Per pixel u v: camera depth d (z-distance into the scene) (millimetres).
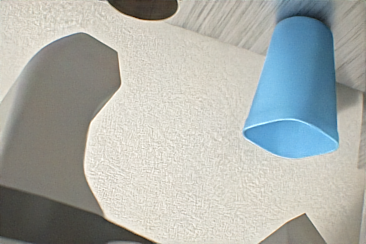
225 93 495
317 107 395
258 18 455
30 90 115
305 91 395
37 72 122
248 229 456
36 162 102
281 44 427
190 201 451
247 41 490
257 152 483
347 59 479
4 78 444
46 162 103
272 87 410
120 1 347
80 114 121
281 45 427
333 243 473
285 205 473
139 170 449
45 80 121
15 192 91
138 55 484
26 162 100
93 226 99
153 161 455
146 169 451
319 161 497
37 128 108
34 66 125
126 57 481
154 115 469
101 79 142
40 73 122
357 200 494
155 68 485
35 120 109
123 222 431
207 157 469
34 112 110
